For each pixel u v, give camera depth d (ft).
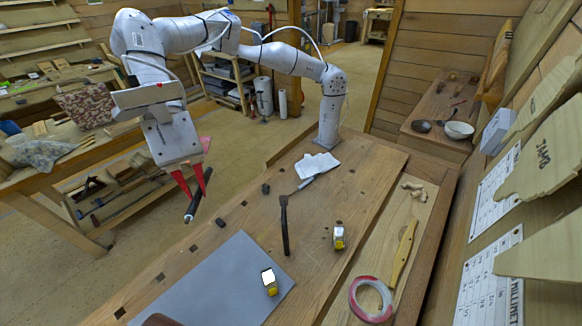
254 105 10.670
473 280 1.107
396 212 2.426
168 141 1.245
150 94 0.956
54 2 6.883
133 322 1.628
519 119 1.278
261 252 2.004
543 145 0.885
